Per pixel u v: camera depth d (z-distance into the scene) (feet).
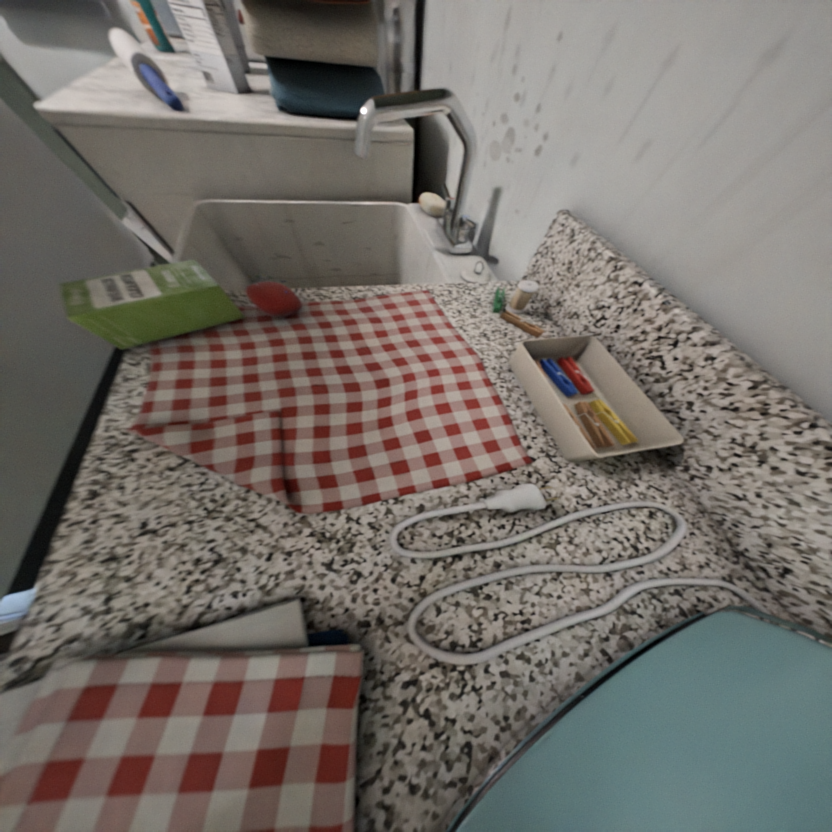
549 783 0.397
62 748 0.398
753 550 0.647
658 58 0.656
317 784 0.396
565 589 0.606
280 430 0.751
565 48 0.873
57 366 1.251
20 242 1.214
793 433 0.540
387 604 0.565
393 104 1.043
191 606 0.537
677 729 0.397
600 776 0.381
